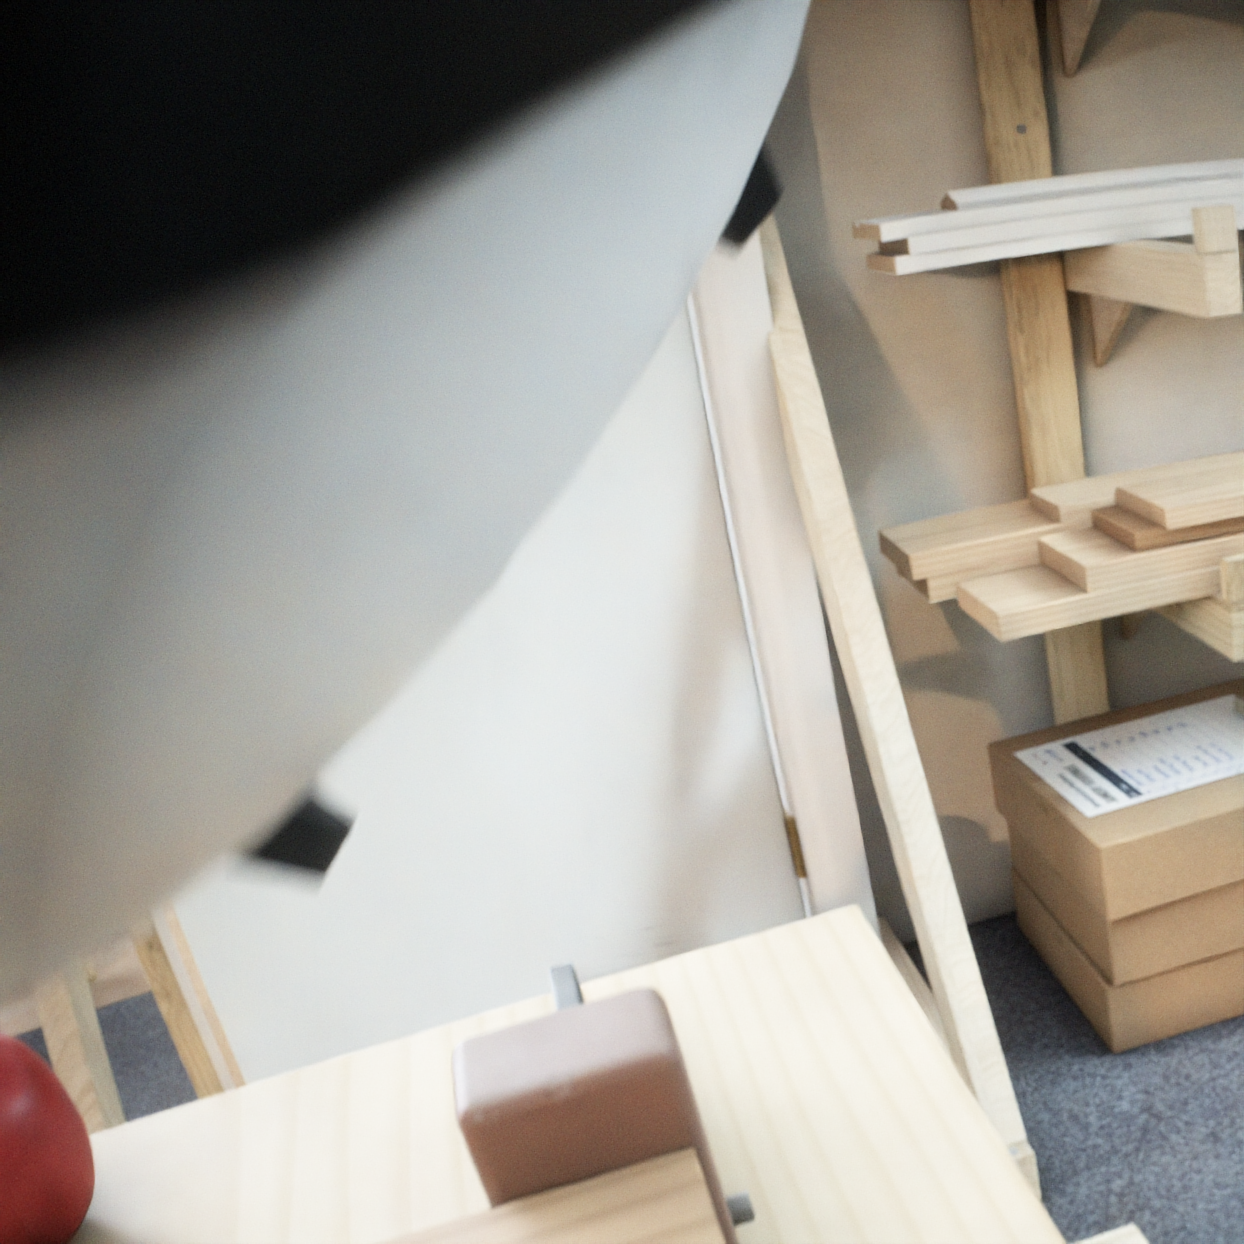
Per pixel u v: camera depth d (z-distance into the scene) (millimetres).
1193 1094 1702
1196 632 1635
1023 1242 392
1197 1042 1785
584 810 1523
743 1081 464
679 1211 322
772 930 541
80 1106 1299
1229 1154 1609
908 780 1522
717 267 1427
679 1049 337
